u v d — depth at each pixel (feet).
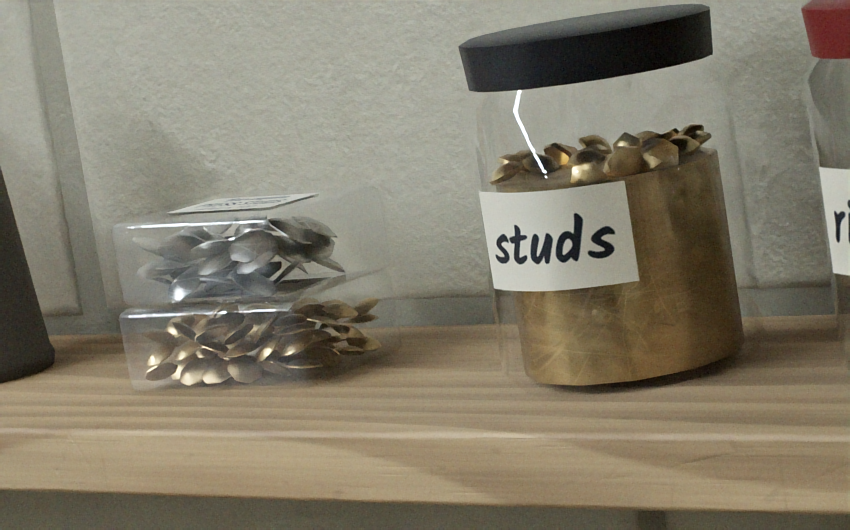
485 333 2.548
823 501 1.903
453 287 2.640
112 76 2.874
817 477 1.901
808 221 2.365
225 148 2.792
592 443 2.023
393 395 2.307
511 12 2.520
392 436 2.151
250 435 2.252
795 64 2.338
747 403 2.037
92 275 2.969
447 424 2.144
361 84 2.656
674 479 1.982
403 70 2.618
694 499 1.974
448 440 2.113
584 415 2.092
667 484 1.987
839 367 2.115
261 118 2.751
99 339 2.911
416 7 2.590
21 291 2.748
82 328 2.999
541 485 2.064
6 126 3.001
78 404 2.516
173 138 2.837
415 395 2.290
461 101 2.581
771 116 2.365
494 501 2.097
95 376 2.664
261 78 2.738
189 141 2.823
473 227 2.607
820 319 2.337
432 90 2.601
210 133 2.801
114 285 2.944
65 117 2.941
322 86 2.689
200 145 2.814
